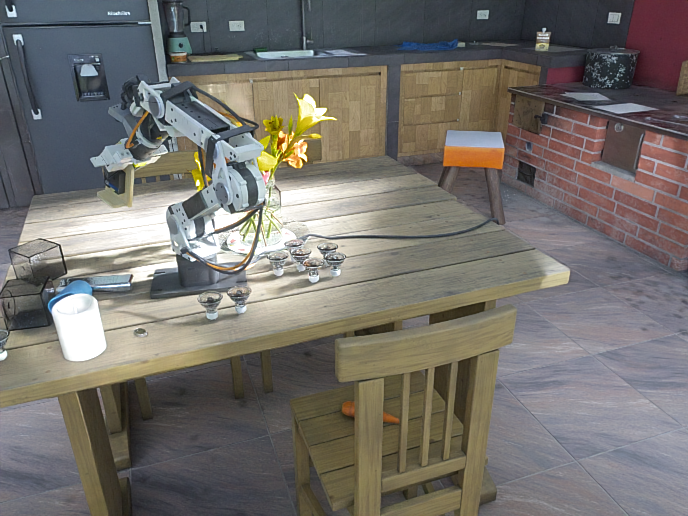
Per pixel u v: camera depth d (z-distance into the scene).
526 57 4.309
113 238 1.523
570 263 3.098
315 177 1.991
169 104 1.093
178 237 1.230
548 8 4.849
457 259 1.402
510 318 1.036
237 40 4.428
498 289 1.289
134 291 1.266
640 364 2.281
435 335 0.974
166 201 1.779
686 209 2.873
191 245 1.278
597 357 2.324
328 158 4.486
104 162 1.207
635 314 2.622
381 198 1.793
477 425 1.121
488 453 1.855
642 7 3.987
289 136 1.369
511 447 1.878
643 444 1.889
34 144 3.037
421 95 4.559
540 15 4.954
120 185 1.304
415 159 4.758
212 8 4.277
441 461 1.134
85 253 1.449
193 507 1.672
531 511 1.653
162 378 2.217
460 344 1.004
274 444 1.896
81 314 0.997
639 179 3.119
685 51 3.731
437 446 1.272
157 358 1.046
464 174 4.544
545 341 2.429
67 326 0.995
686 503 1.678
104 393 1.773
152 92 1.107
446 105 4.644
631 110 3.296
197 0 4.222
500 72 4.687
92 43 2.916
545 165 3.830
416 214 1.676
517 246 1.468
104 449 1.422
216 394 2.128
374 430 1.030
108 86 3.022
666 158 2.937
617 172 3.260
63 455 1.861
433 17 4.882
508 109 4.663
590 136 3.406
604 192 3.371
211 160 1.038
